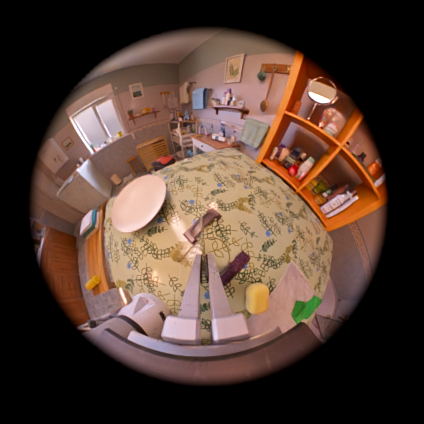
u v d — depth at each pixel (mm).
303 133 308
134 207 235
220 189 302
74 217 706
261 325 77
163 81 570
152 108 914
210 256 83
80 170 503
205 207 260
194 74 465
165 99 926
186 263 176
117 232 191
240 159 439
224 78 365
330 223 235
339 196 177
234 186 314
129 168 1623
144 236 199
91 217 483
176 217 238
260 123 502
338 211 191
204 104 805
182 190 292
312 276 124
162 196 248
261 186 328
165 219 232
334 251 292
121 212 207
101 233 555
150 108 927
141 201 249
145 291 123
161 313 85
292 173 426
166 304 114
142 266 156
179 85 774
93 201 956
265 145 434
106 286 278
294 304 90
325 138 141
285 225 235
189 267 171
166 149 1641
